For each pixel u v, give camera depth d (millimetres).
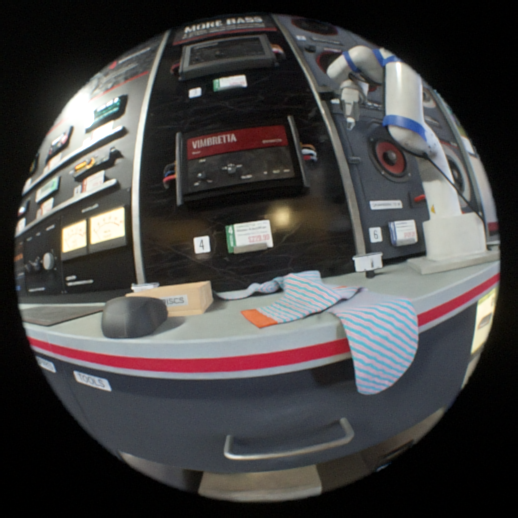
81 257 510
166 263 511
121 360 172
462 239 254
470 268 212
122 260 508
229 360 172
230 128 464
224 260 511
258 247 492
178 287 332
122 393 187
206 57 472
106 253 509
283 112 520
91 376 187
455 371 184
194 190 460
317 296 230
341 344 172
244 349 173
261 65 508
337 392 186
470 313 186
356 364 156
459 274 204
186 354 174
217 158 461
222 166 461
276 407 186
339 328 173
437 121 518
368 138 517
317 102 520
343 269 508
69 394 187
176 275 510
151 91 523
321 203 513
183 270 511
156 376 173
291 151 462
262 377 187
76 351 173
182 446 185
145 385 188
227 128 468
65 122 531
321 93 451
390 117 271
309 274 413
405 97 223
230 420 186
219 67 493
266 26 535
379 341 160
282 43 530
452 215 274
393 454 247
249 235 497
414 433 271
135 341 175
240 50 472
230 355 173
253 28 535
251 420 186
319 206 512
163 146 519
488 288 171
